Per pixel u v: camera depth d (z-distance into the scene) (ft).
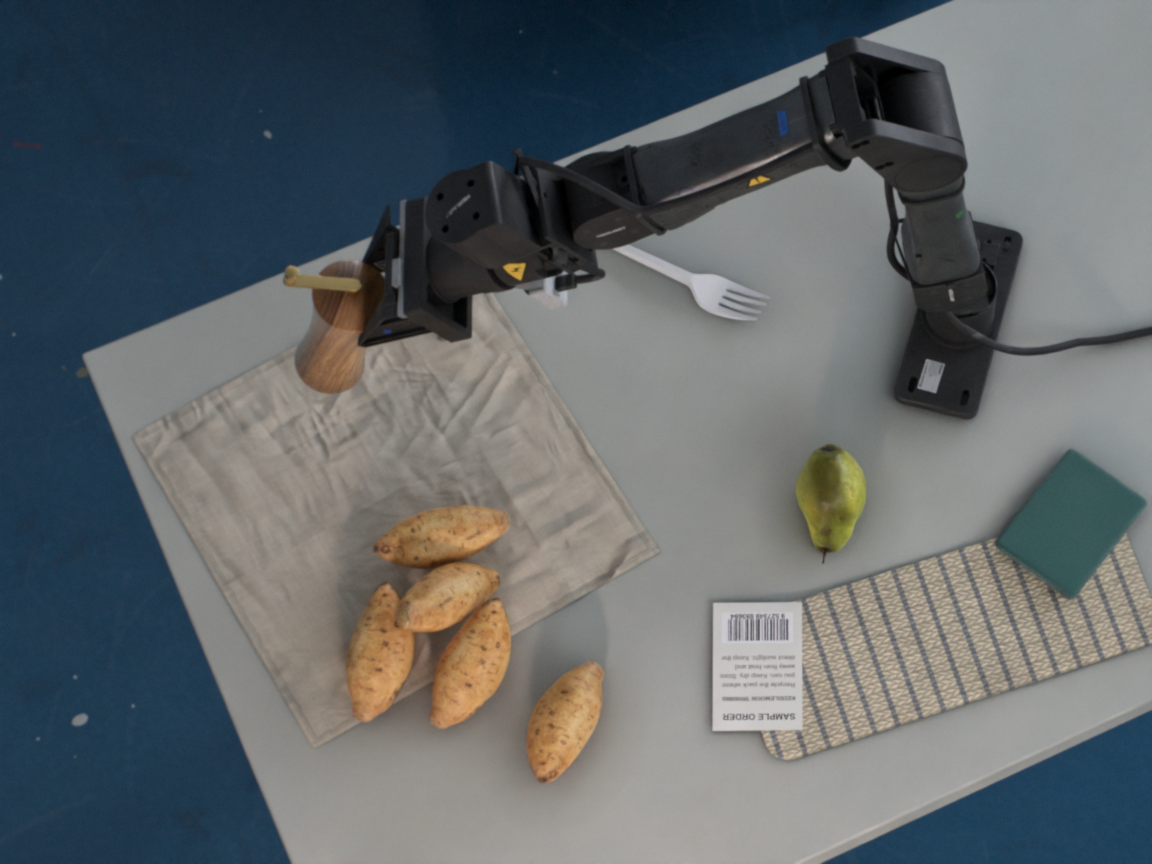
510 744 8.023
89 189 11.771
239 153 11.849
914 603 8.195
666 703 8.079
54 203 11.743
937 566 8.239
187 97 11.940
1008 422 8.424
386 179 11.822
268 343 8.457
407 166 11.847
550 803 7.964
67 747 10.895
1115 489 8.297
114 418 8.357
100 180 11.787
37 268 11.633
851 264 8.602
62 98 11.923
